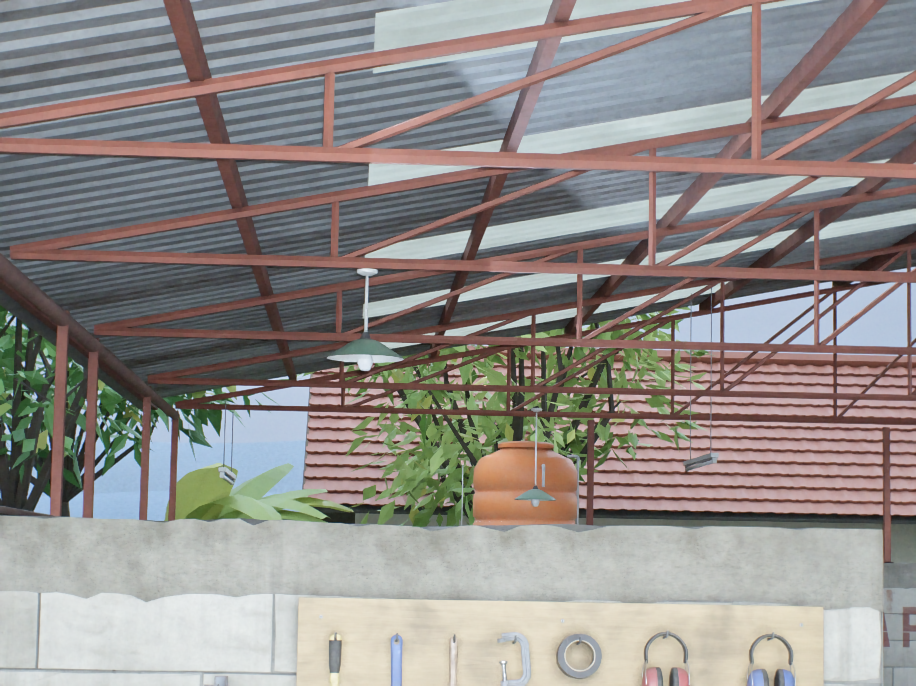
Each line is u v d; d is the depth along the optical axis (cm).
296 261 844.2
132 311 1150.7
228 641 535.1
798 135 968.5
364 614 534.4
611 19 634.2
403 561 539.6
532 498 1415.1
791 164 632.5
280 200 894.3
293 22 612.2
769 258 1408.0
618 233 1190.4
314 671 532.0
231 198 825.4
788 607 540.6
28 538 535.0
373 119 765.6
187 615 535.3
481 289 1335.9
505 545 541.6
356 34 639.2
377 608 534.7
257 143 770.6
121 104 623.6
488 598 539.9
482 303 1412.0
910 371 1432.5
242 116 723.4
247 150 623.3
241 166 807.3
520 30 632.9
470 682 533.9
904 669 1625.8
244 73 627.1
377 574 539.0
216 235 952.7
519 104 766.3
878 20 758.8
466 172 852.5
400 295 1294.0
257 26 611.0
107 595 534.7
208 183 834.4
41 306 916.2
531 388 1415.6
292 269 1101.1
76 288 1036.2
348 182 881.2
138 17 577.9
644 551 543.7
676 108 849.7
